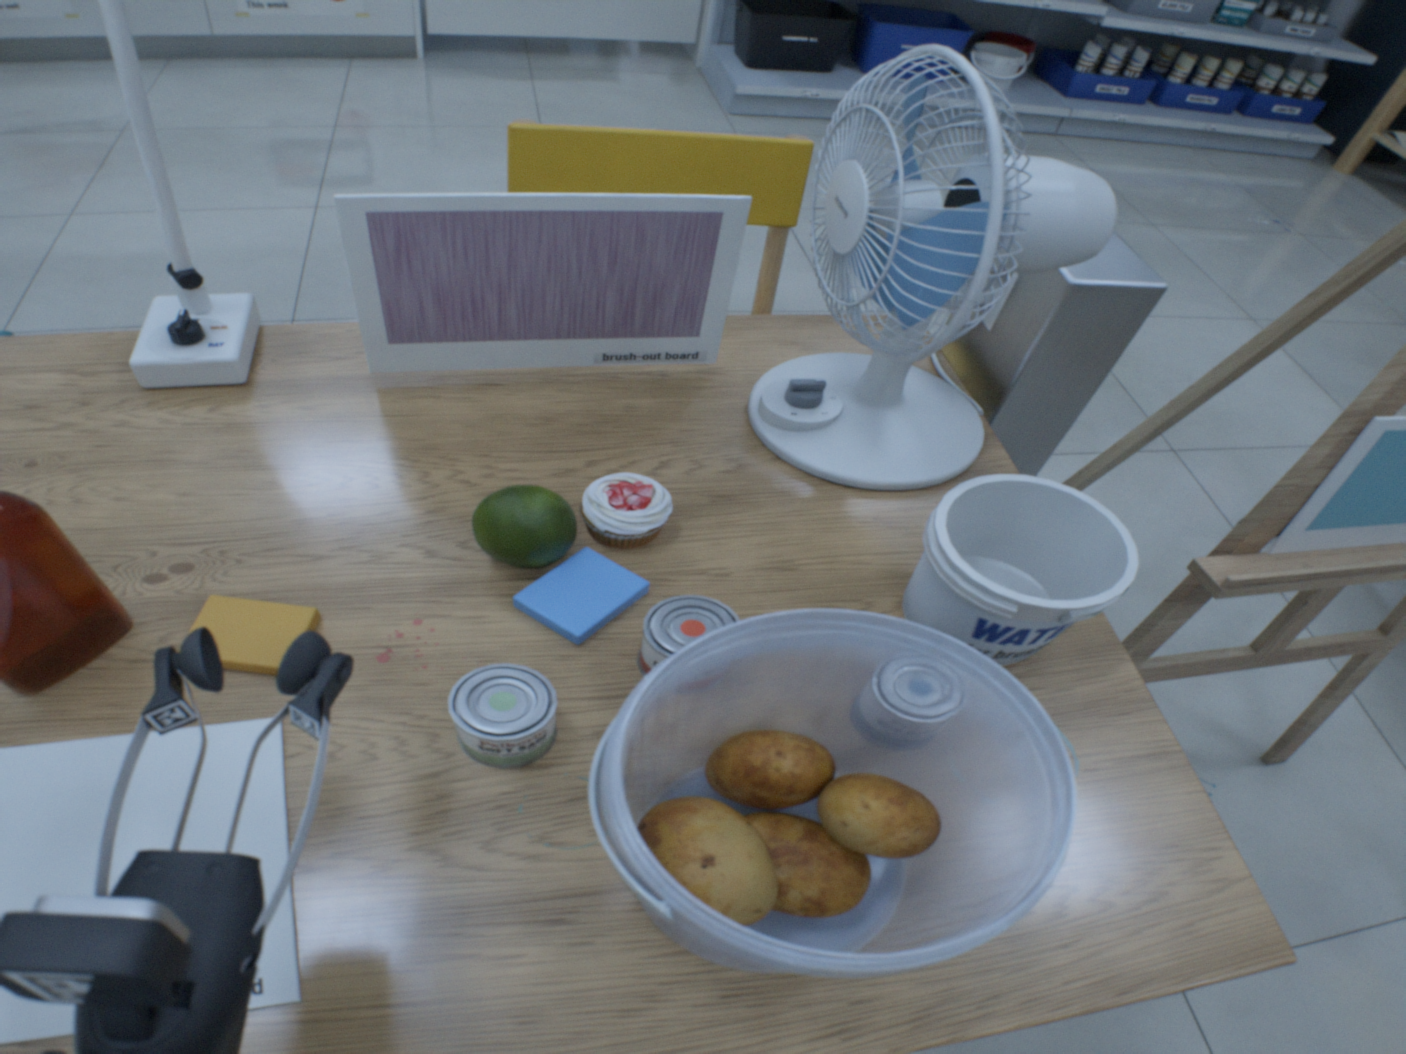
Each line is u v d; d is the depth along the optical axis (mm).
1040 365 867
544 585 672
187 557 666
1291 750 1447
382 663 626
